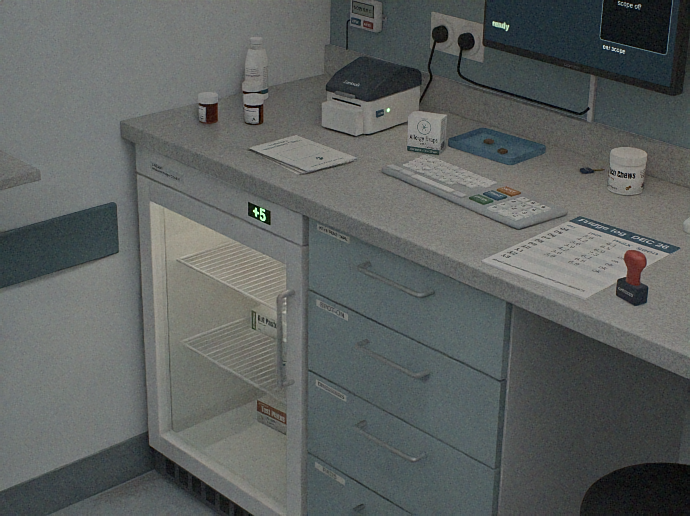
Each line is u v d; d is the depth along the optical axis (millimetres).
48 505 3168
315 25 3293
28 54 2782
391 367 2545
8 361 2977
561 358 2443
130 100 2989
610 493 2283
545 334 2386
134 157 3043
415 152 2820
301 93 3194
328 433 2744
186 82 3079
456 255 2330
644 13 2546
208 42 3087
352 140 2885
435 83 3083
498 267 2280
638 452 2739
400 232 2420
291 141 2845
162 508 3210
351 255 2547
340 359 2653
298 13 3245
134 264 3135
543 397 2442
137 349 3218
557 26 2705
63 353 3072
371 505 2700
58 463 3159
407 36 3137
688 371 2011
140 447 3310
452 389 2435
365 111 2892
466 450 2450
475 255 2332
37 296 2977
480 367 2367
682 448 2854
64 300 3030
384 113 2928
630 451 2716
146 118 2999
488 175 2700
